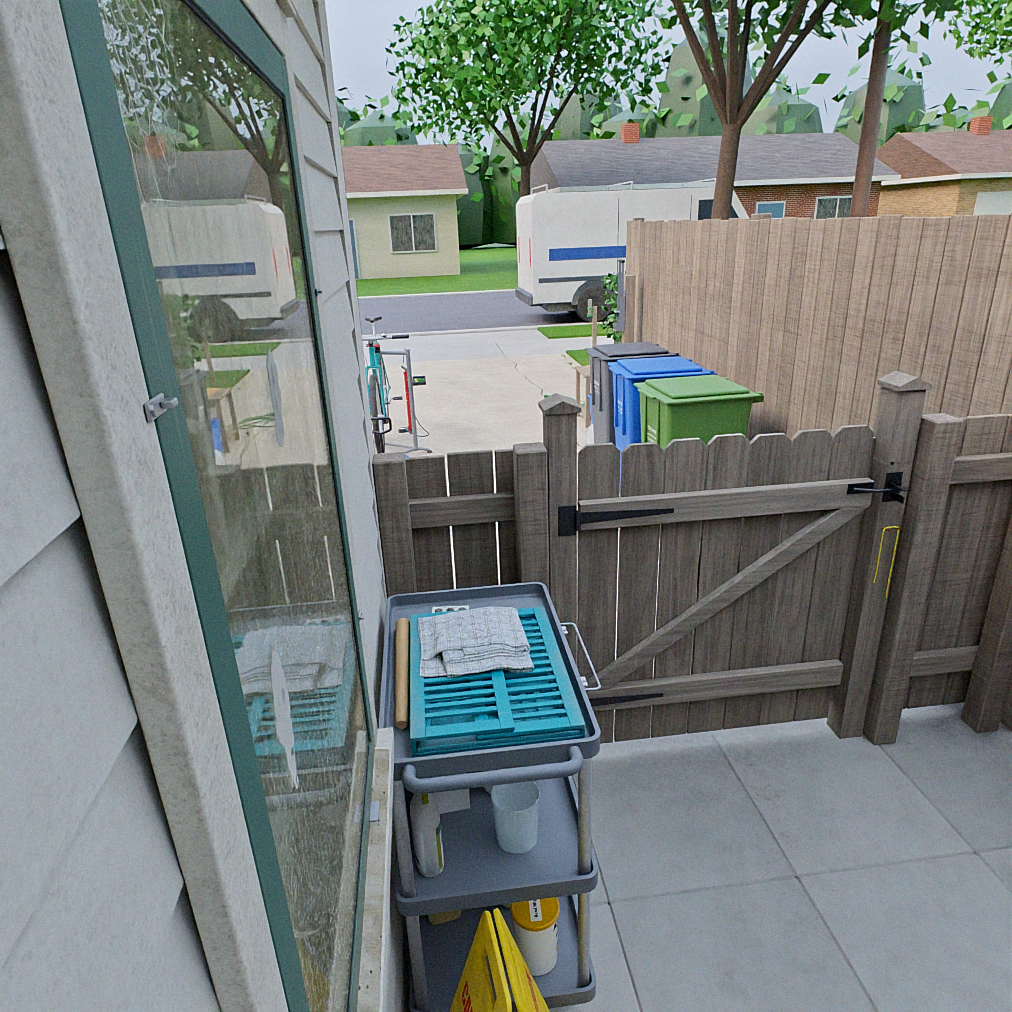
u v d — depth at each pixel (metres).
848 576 2.457
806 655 2.561
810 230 3.654
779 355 4.072
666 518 2.246
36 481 0.296
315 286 1.002
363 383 1.930
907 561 2.345
